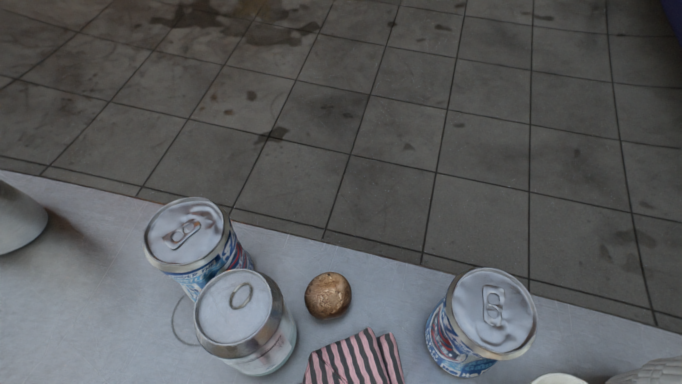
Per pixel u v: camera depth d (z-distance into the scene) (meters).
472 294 0.299
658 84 1.501
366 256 0.431
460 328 0.283
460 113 1.411
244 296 0.285
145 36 1.602
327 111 1.405
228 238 0.326
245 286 0.289
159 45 1.576
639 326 0.399
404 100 1.443
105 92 1.425
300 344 0.380
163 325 0.388
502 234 1.145
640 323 0.401
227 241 0.324
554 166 1.287
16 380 0.367
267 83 1.475
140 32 1.614
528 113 1.416
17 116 1.346
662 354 0.387
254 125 1.359
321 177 1.244
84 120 1.350
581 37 1.658
